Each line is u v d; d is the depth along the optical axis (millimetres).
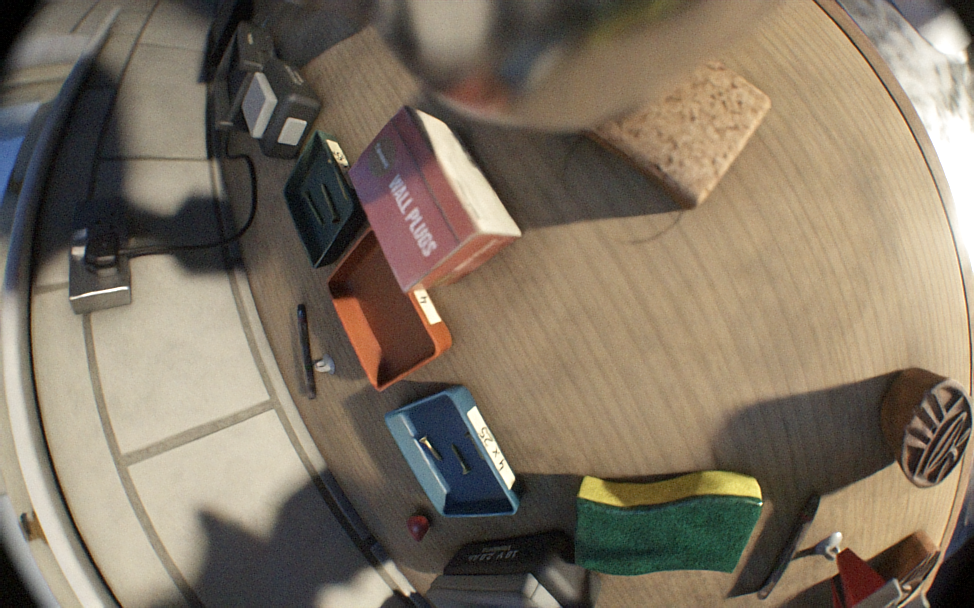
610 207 150
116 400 174
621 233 150
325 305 278
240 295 369
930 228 55
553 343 177
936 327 57
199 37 417
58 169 131
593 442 174
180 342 270
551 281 172
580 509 154
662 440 154
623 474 167
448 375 217
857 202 84
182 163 341
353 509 344
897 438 60
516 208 174
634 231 147
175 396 239
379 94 210
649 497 144
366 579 293
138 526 131
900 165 62
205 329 305
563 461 186
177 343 266
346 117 231
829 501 100
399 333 228
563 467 186
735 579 132
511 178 173
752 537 127
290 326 323
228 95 299
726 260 127
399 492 277
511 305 186
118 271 195
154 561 123
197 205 349
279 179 297
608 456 171
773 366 120
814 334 107
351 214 211
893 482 70
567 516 191
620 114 57
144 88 279
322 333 289
